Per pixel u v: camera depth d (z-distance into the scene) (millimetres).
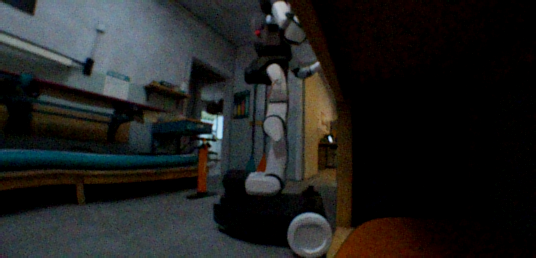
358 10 302
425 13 271
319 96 4835
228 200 957
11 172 582
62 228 535
